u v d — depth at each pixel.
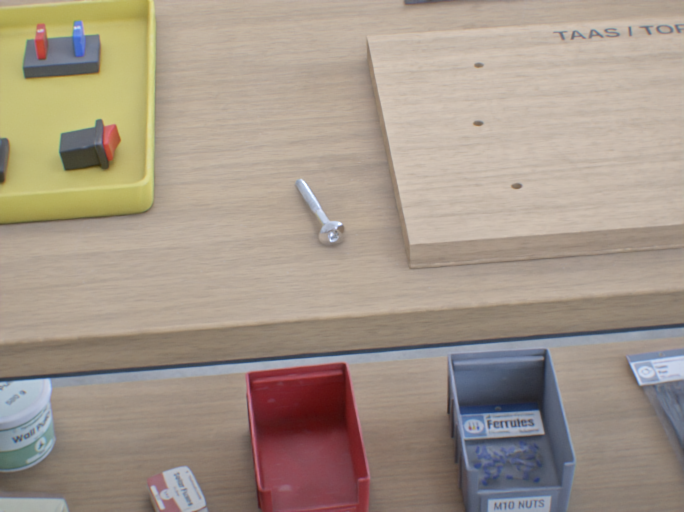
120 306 0.723
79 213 0.773
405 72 0.853
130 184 0.767
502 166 0.779
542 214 0.746
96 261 0.750
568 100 0.827
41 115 0.850
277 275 0.739
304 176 0.803
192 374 1.921
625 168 0.776
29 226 0.774
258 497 1.453
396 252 0.751
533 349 1.538
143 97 0.862
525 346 1.950
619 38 0.878
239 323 0.712
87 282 0.737
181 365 0.778
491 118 0.814
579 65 0.855
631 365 1.611
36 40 0.872
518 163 0.781
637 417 1.562
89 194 0.766
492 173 0.774
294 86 0.873
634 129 0.803
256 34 0.921
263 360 0.782
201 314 0.717
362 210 0.778
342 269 0.741
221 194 0.792
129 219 0.777
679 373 1.600
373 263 0.744
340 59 0.896
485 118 0.814
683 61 0.857
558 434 1.485
